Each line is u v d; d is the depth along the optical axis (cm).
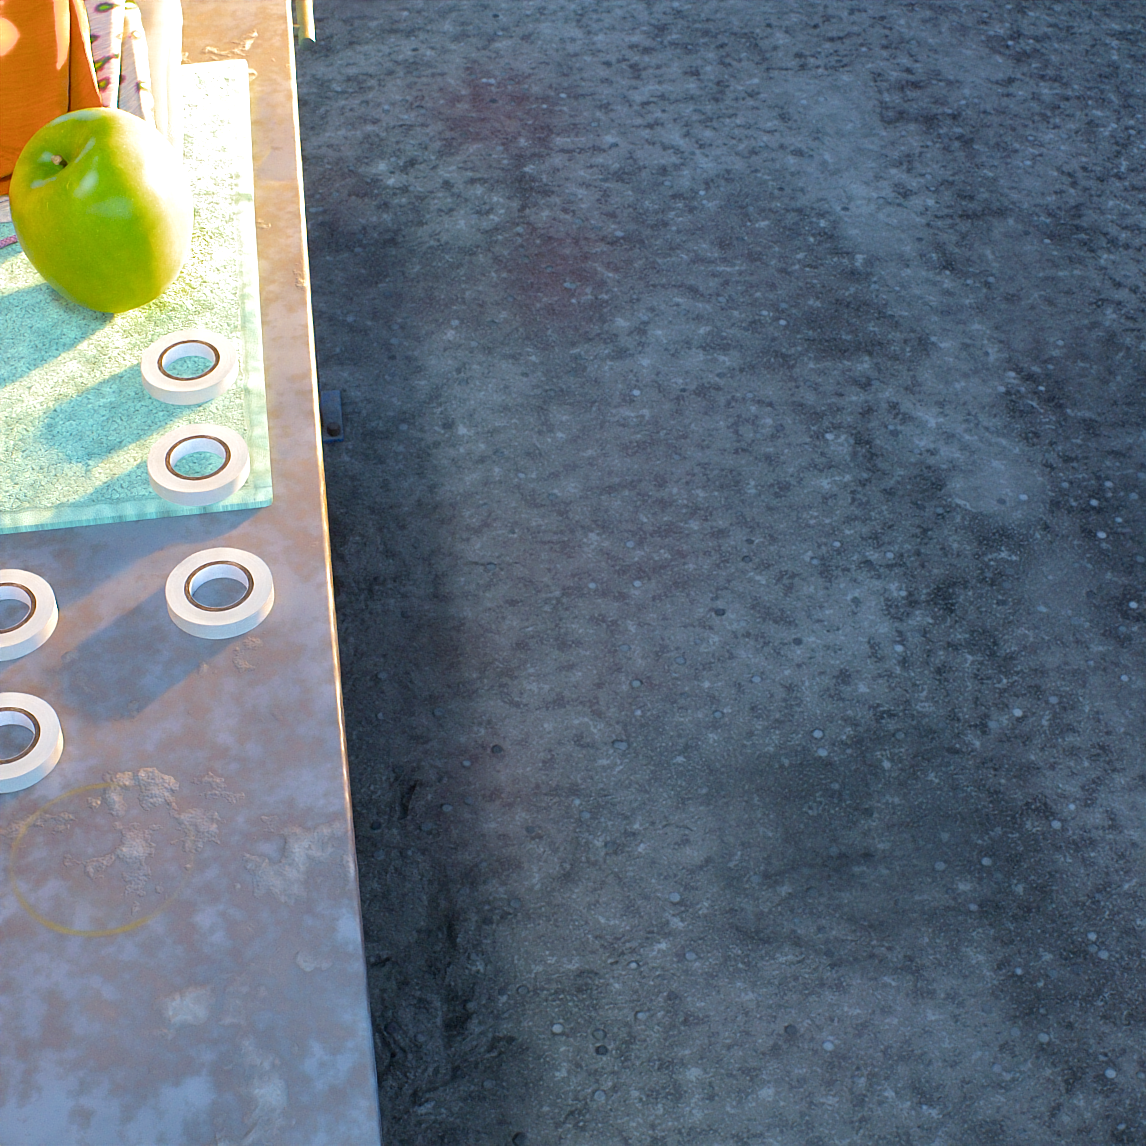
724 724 195.0
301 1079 73.4
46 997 75.5
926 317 237.5
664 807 188.1
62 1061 73.6
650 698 197.1
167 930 77.7
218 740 84.3
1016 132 264.6
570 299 238.8
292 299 104.2
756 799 188.8
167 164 98.7
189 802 82.0
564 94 268.8
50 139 98.3
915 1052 170.3
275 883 79.4
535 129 263.0
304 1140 71.6
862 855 184.5
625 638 202.4
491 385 228.2
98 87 112.8
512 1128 165.1
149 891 79.0
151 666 87.0
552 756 192.1
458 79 271.1
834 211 251.6
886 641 202.5
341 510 214.3
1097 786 190.1
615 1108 166.5
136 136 97.7
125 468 94.8
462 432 222.8
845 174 257.1
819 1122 165.6
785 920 179.6
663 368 230.5
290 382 99.7
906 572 209.1
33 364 99.9
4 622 88.6
